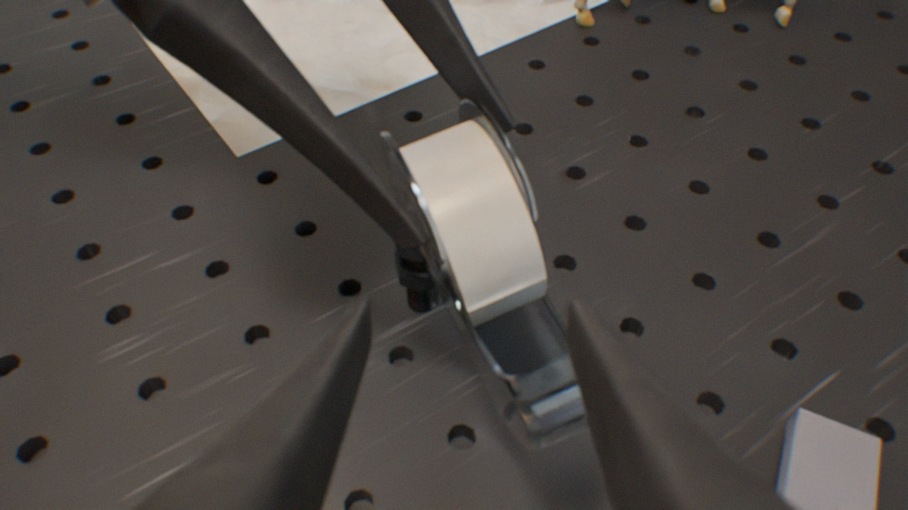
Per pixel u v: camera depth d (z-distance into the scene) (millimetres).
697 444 90
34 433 307
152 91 470
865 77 483
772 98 468
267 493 81
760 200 404
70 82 476
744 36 517
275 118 199
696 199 405
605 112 458
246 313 350
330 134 196
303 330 343
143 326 344
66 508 286
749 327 346
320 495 107
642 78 493
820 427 293
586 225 391
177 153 429
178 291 359
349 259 374
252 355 334
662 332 344
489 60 496
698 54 508
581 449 303
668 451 88
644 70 489
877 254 378
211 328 344
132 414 313
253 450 88
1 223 389
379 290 360
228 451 88
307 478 98
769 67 491
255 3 544
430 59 247
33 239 382
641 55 501
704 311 352
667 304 355
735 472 83
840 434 291
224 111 456
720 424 311
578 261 373
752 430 310
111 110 456
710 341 340
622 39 514
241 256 375
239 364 330
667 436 92
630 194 407
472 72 240
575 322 148
